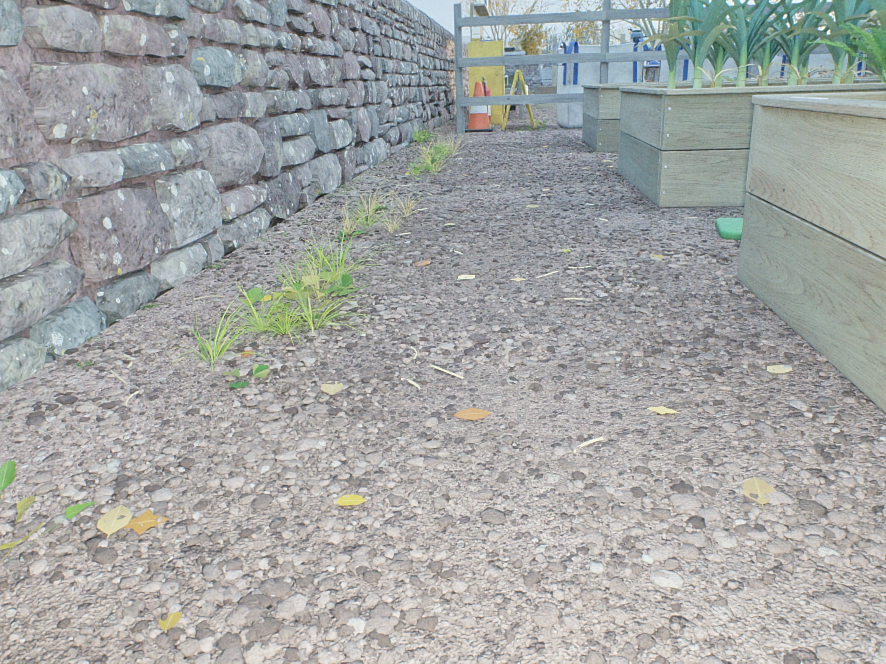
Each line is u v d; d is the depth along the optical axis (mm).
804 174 1362
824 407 1085
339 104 3831
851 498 850
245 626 689
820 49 6605
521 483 920
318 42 3460
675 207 2785
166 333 1537
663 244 2190
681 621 677
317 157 3521
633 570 745
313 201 3267
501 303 1668
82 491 942
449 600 718
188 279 1985
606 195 3130
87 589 751
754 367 1244
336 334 1505
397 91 5746
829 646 639
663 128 2684
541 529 825
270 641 666
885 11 2816
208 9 2264
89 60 1650
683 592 715
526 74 28192
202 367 1343
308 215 2882
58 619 709
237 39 2472
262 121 2726
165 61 2012
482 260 2070
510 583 739
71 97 1522
